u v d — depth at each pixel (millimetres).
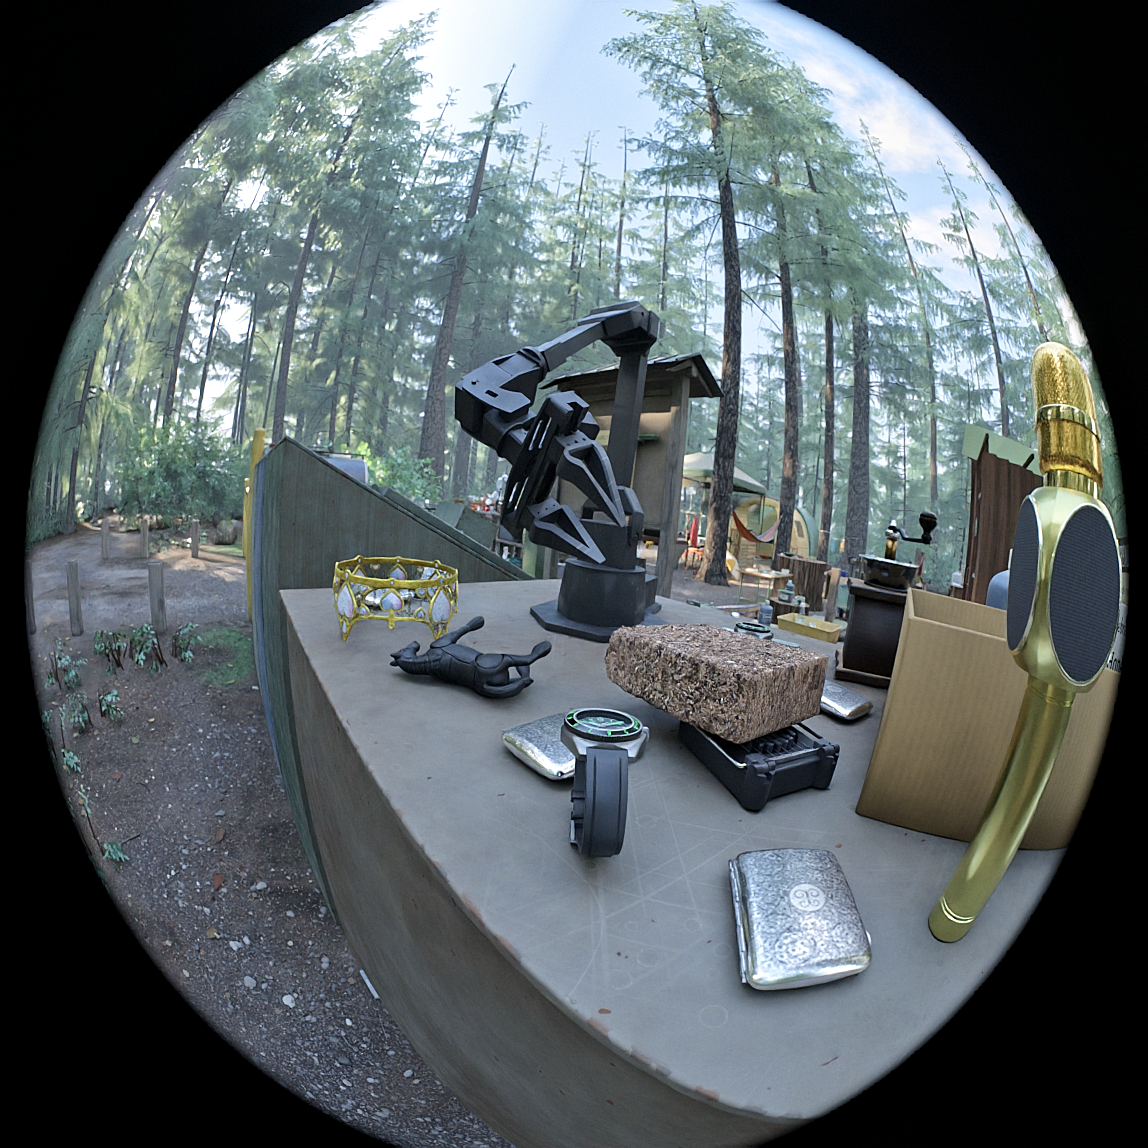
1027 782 89
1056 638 79
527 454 430
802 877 166
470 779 271
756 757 266
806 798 266
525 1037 167
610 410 3898
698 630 403
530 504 456
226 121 3990
